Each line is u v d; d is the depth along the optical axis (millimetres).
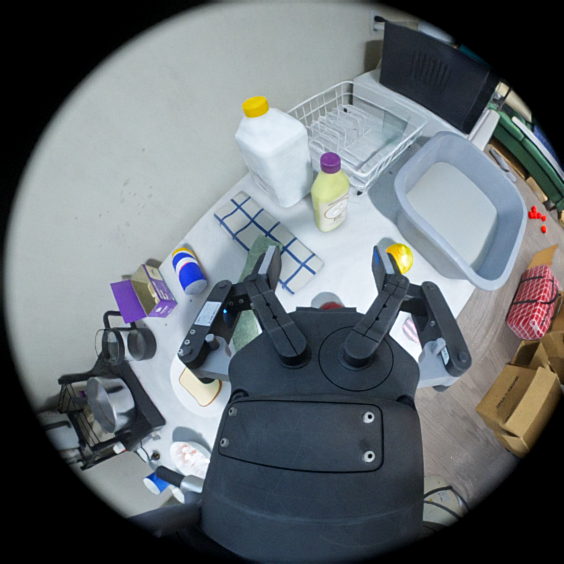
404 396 65
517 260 995
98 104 162
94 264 398
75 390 539
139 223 454
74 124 149
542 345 676
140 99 224
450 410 939
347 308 103
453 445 867
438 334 83
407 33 207
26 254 188
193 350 88
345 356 76
